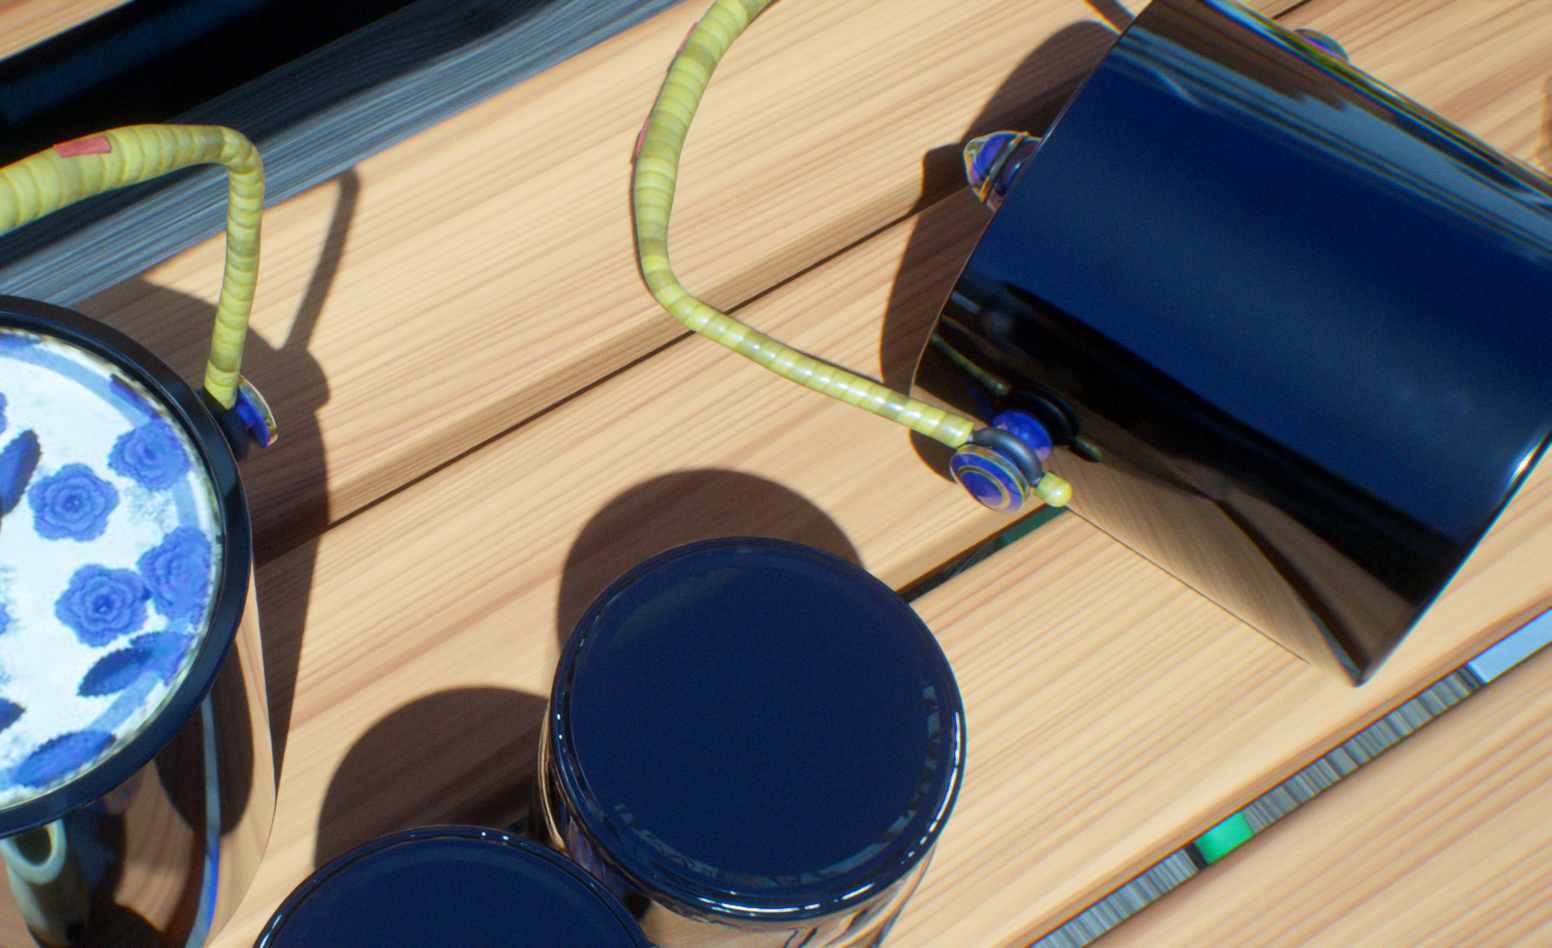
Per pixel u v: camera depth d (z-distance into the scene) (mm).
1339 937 621
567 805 503
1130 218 576
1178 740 645
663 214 637
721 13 665
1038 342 592
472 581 662
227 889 596
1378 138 578
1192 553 603
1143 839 633
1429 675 664
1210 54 588
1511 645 1171
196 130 471
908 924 620
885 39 751
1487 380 552
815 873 490
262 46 1631
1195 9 599
